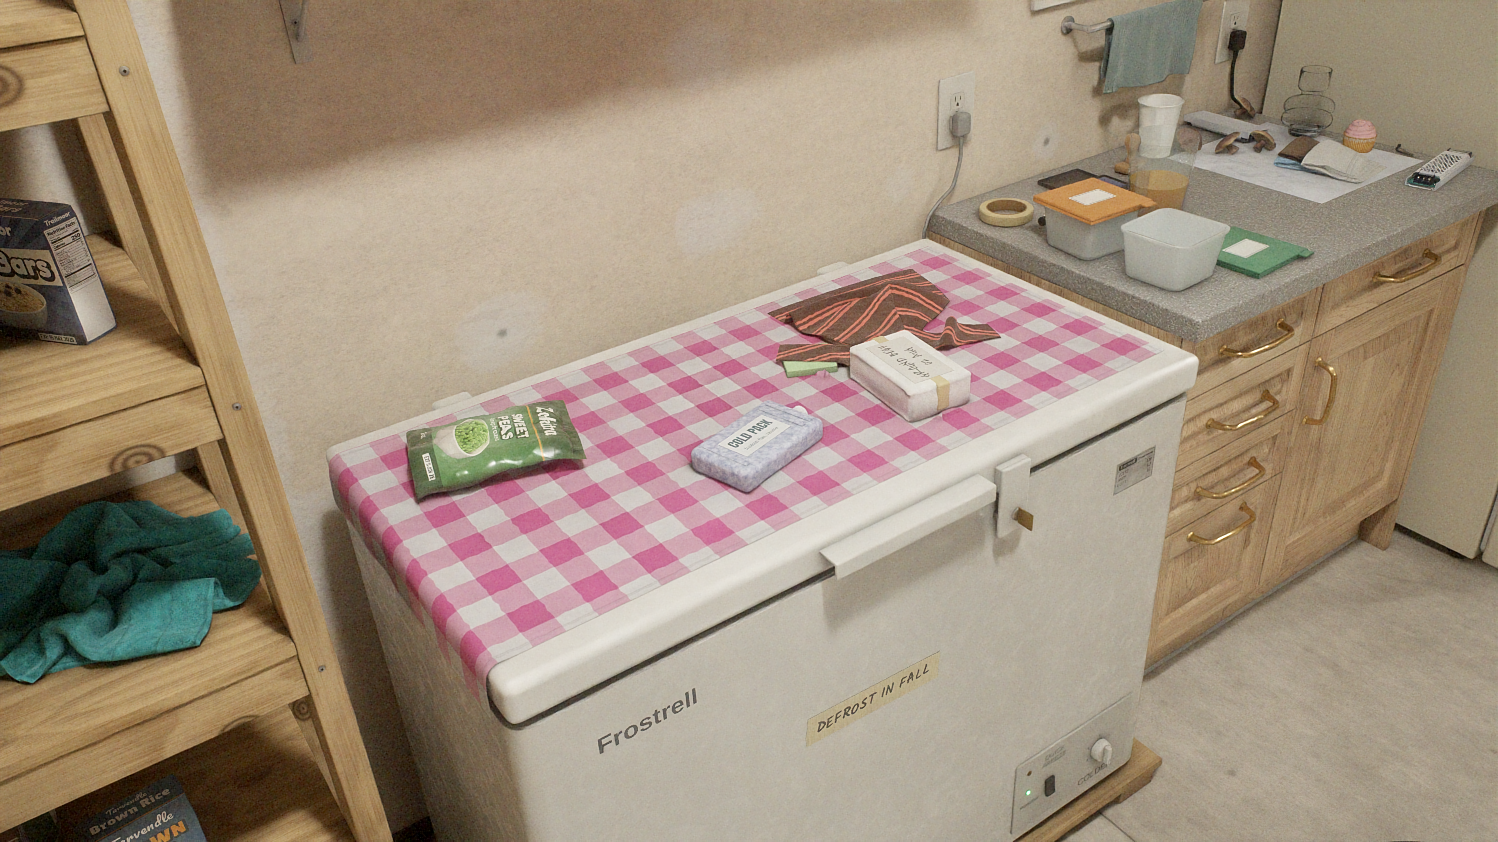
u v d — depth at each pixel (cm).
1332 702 237.5
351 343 172.6
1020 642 178.3
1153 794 220.2
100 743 125.0
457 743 154.7
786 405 168.1
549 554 141.4
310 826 157.4
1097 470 171.2
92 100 100.9
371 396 177.8
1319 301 211.9
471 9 163.1
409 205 169.2
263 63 150.8
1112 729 207.0
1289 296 196.7
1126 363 173.2
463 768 157.3
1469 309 248.3
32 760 121.1
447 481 150.8
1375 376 236.8
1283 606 262.0
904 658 162.4
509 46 168.2
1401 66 243.1
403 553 143.6
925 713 171.1
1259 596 263.3
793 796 160.4
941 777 181.0
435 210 171.8
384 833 151.8
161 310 126.4
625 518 146.8
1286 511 238.5
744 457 150.8
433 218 172.1
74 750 123.7
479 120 170.1
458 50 164.3
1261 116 264.9
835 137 209.0
